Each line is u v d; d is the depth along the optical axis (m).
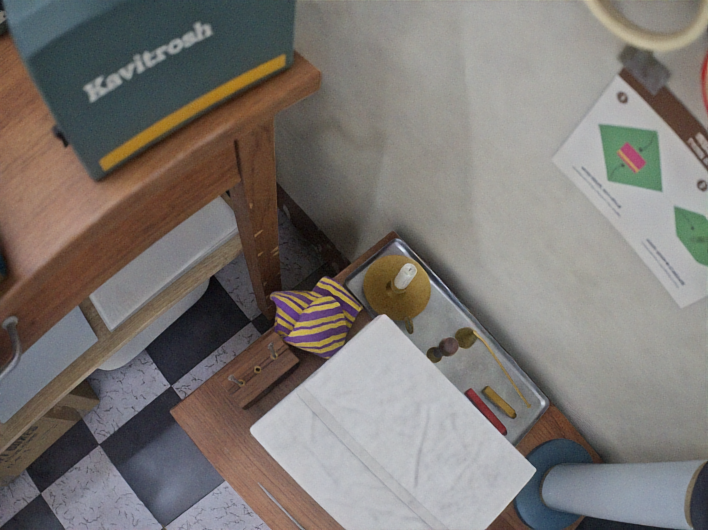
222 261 0.727
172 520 0.853
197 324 1.035
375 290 0.675
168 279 0.688
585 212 0.405
